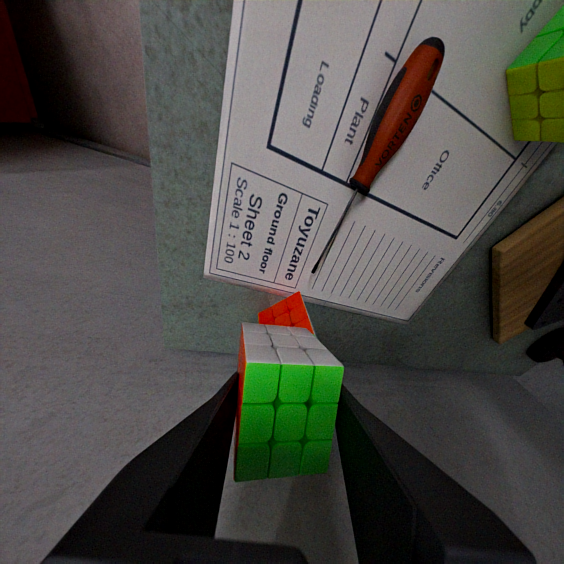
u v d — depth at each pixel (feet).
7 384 0.579
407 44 0.403
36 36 2.076
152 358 0.765
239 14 0.349
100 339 0.758
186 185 0.476
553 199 0.657
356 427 0.272
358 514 0.262
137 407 0.634
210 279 0.620
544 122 0.453
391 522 0.192
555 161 0.587
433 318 0.902
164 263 0.571
